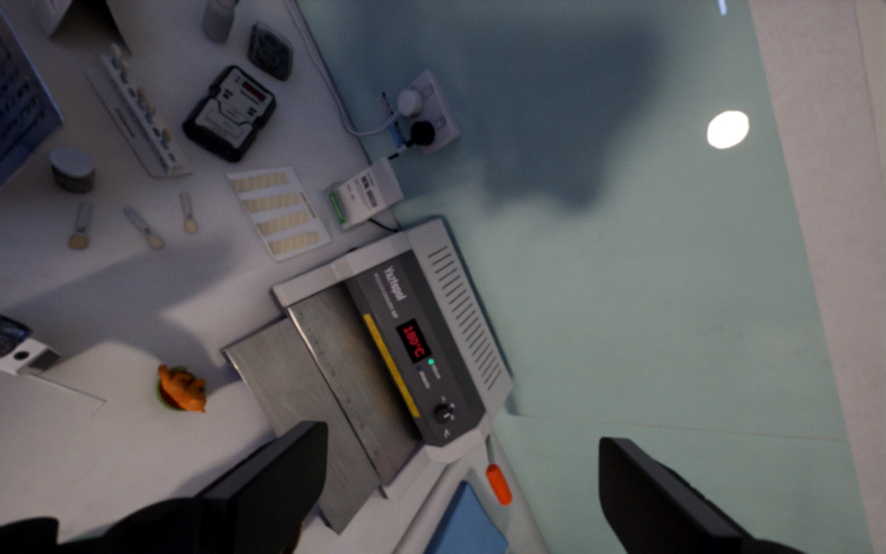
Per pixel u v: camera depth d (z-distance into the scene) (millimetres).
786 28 306
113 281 333
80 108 344
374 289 461
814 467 431
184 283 379
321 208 551
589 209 464
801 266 361
